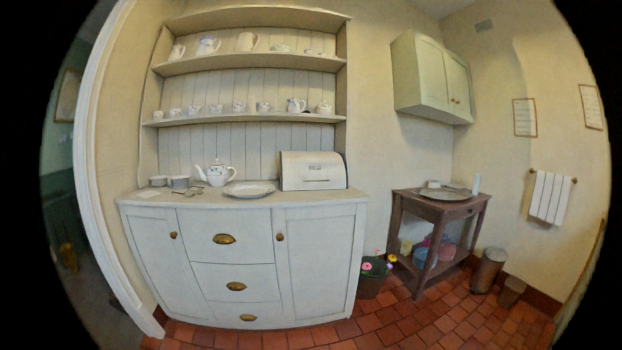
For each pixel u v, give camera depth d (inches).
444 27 47.95
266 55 29.80
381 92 46.73
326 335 29.62
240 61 30.74
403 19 44.97
